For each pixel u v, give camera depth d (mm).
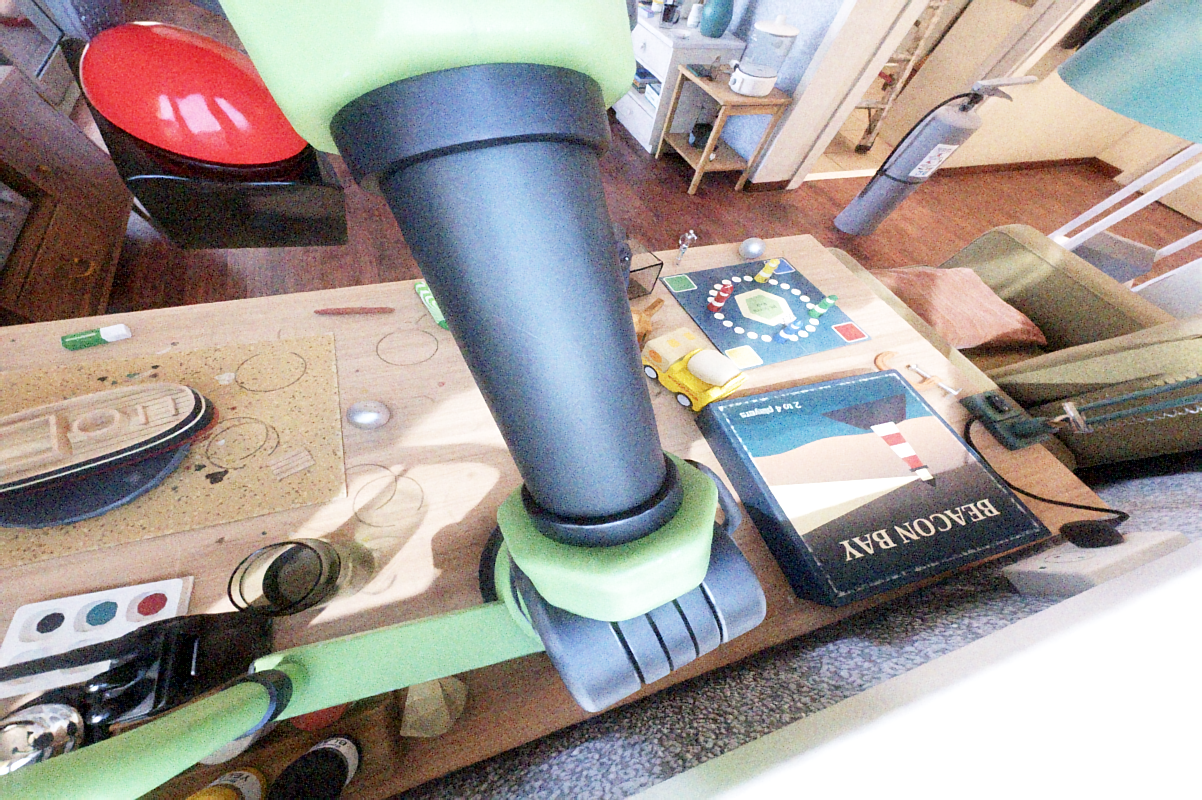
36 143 1199
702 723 313
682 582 111
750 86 1689
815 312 631
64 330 502
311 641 353
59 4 192
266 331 530
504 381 82
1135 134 2607
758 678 363
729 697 343
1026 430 525
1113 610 220
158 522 391
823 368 587
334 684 231
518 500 128
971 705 188
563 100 58
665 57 1896
